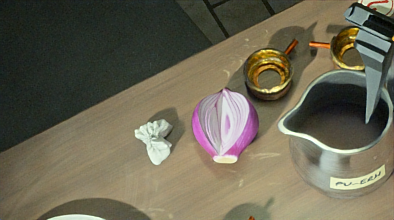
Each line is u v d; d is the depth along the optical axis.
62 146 1.096
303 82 1.090
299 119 1.050
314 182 1.004
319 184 1.000
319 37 1.111
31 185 1.081
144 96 1.108
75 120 1.107
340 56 1.092
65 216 1.040
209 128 1.025
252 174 1.054
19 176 1.087
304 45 1.109
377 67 0.818
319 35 1.112
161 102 1.103
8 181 1.086
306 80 1.091
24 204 1.073
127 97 1.111
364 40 0.809
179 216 1.045
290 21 1.124
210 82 1.105
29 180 1.084
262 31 1.123
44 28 1.490
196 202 1.049
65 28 1.486
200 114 1.026
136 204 1.056
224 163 1.063
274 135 1.069
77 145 1.094
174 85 1.109
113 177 1.073
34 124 1.425
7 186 1.084
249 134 1.022
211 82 1.105
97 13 1.489
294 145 0.989
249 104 1.027
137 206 1.055
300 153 0.983
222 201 1.045
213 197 1.048
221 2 2.020
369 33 0.805
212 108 1.038
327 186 0.996
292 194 1.039
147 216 1.049
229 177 1.055
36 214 1.066
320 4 1.128
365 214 1.019
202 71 1.112
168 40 1.454
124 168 1.075
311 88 0.972
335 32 1.111
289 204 1.034
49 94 1.442
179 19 1.467
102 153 1.086
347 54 1.098
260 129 1.074
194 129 1.034
